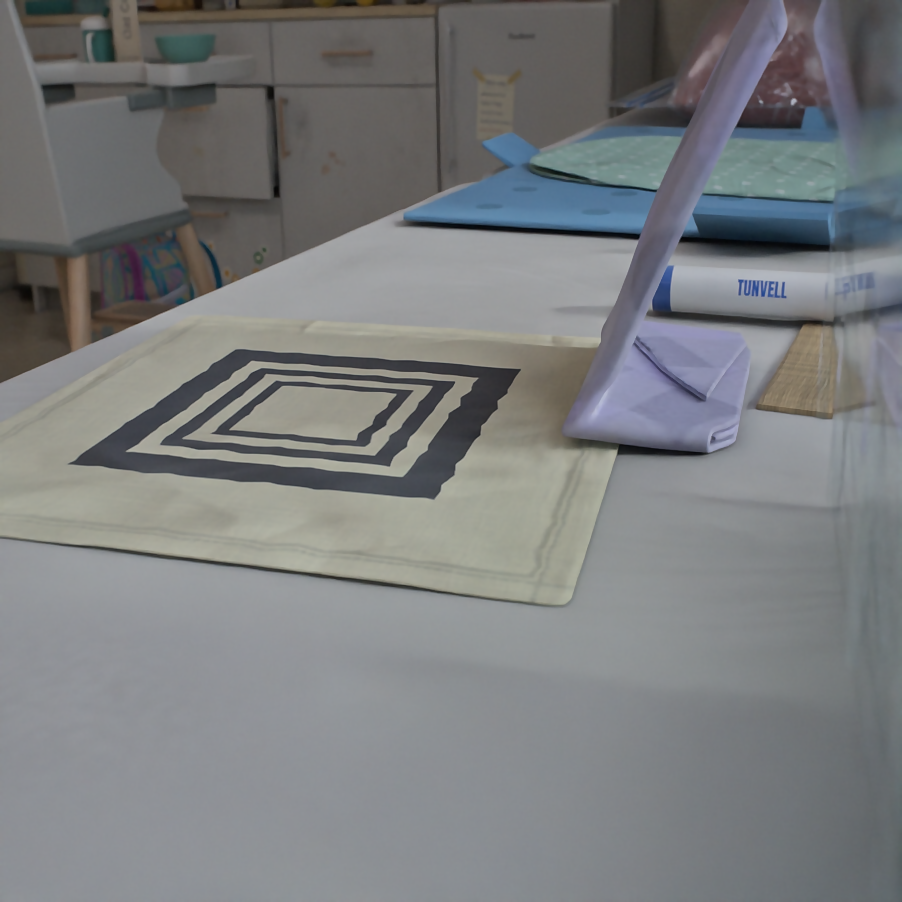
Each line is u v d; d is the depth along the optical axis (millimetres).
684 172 306
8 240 1939
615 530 287
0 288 4185
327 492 311
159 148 3405
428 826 187
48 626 251
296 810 191
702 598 254
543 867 177
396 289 533
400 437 349
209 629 248
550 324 469
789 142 898
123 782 200
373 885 175
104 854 183
